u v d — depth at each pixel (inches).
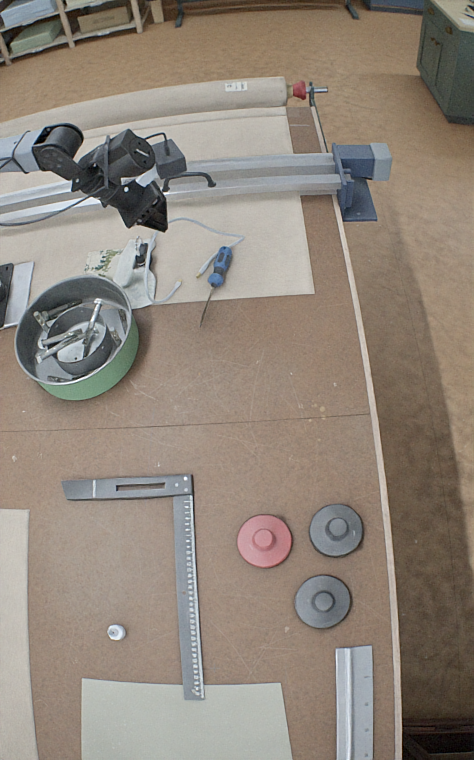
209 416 36.44
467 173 96.68
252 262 42.51
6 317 41.50
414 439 71.09
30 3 122.13
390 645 28.22
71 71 132.03
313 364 37.78
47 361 39.51
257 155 49.26
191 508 33.20
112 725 26.47
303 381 37.20
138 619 30.10
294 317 39.76
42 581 31.43
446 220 90.18
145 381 38.07
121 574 31.57
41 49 140.33
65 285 39.38
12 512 33.81
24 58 145.05
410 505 66.75
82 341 40.07
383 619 29.09
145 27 144.16
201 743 25.81
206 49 129.59
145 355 39.11
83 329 40.60
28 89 130.08
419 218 90.61
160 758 25.30
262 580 30.95
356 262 86.28
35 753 25.17
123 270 42.82
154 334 39.93
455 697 53.32
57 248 45.28
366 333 79.63
